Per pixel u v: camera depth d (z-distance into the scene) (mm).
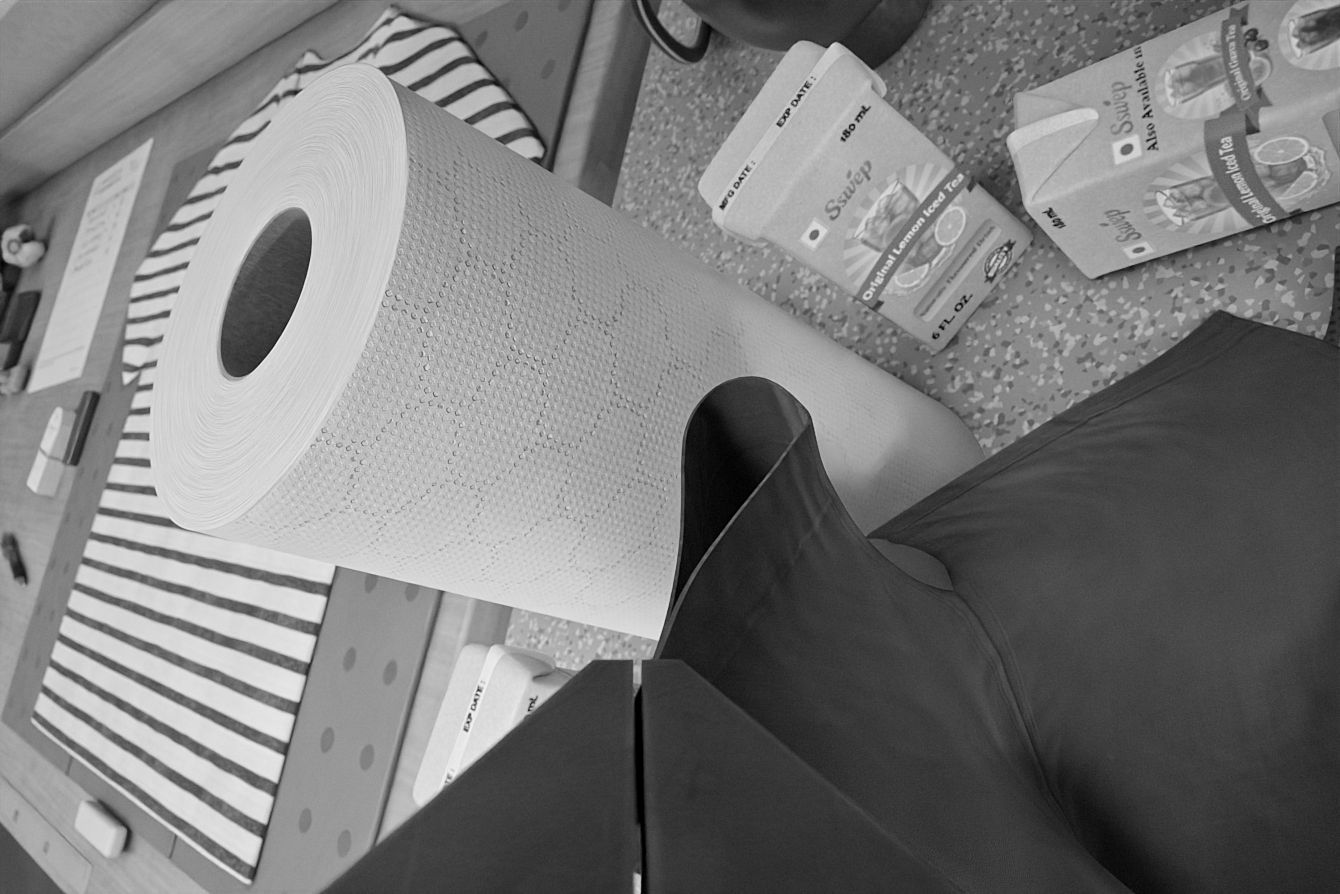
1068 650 263
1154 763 290
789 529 191
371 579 640
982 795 191
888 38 447
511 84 691
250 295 263
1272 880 274
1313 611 278
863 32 443
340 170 232
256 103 1048
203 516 233
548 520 248
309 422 209
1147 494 273
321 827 602
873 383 331
